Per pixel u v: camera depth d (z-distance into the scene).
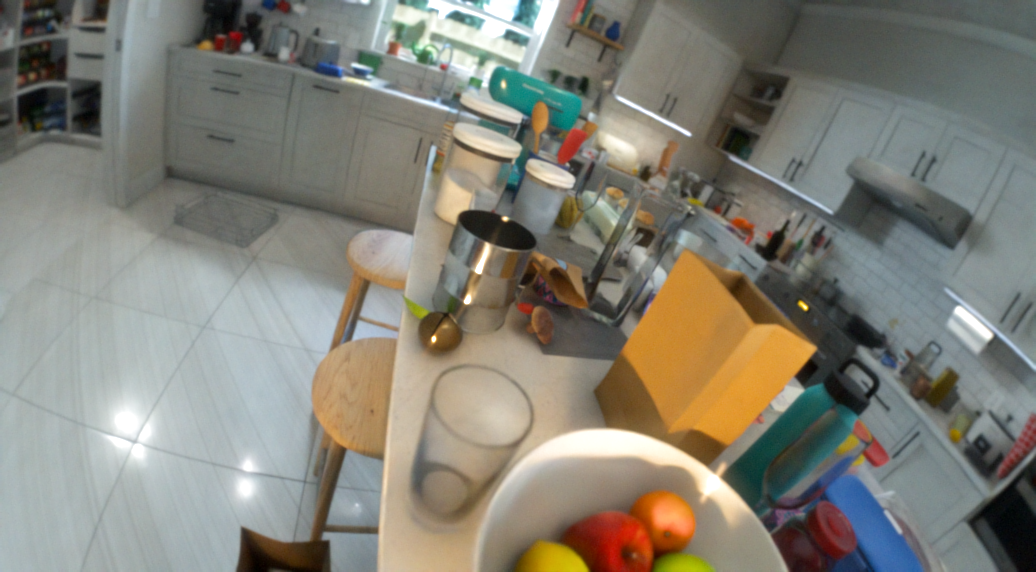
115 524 0.649
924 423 1.161
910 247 1.756
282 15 2.105
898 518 0.481
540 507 0.310
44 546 0.453
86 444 0.746
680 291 0.426
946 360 1.459
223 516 0.856
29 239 1.084
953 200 1.322
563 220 1.057
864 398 0.323
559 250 0.890
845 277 2.164
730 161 3.361
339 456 0.668
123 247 1.420
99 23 1.446
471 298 0.518
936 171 1.412
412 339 0.490
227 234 1.863
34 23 1.132
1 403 0.594
